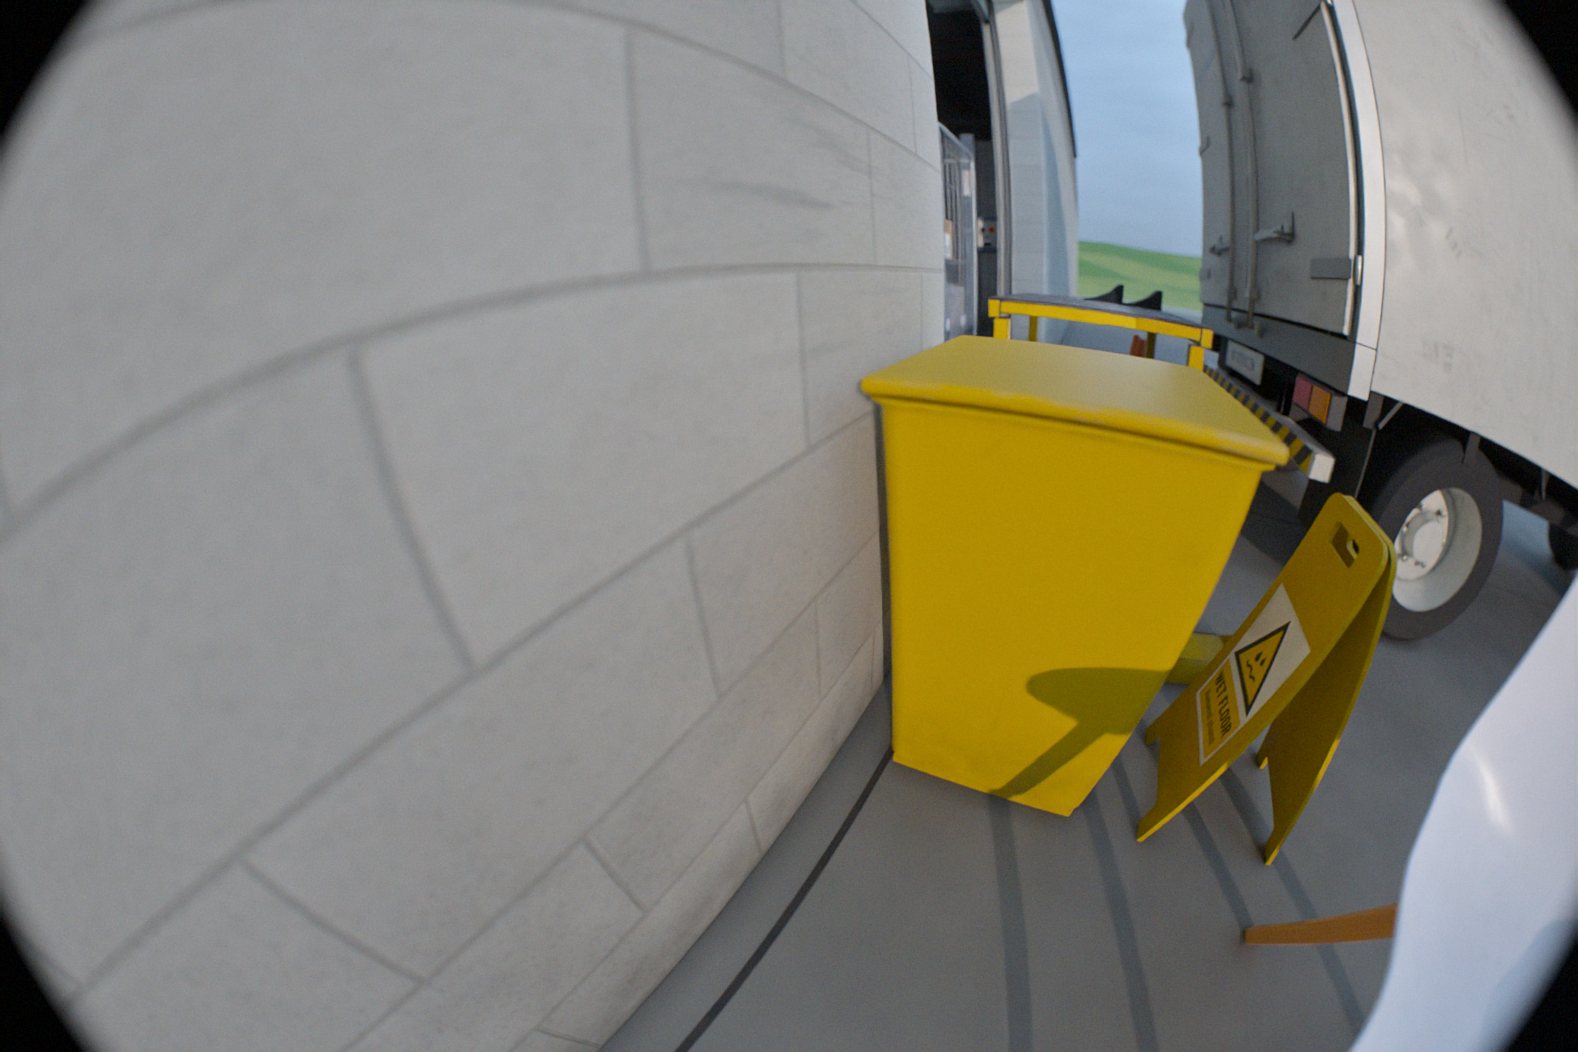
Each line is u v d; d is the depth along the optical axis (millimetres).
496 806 273
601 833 369
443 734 237
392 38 108
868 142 520
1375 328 556
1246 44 675
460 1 123
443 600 232
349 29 86
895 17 505
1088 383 482
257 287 112
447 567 232
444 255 189
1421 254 381
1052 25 4594
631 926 422
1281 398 1142
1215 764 507
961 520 538
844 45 421
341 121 112
